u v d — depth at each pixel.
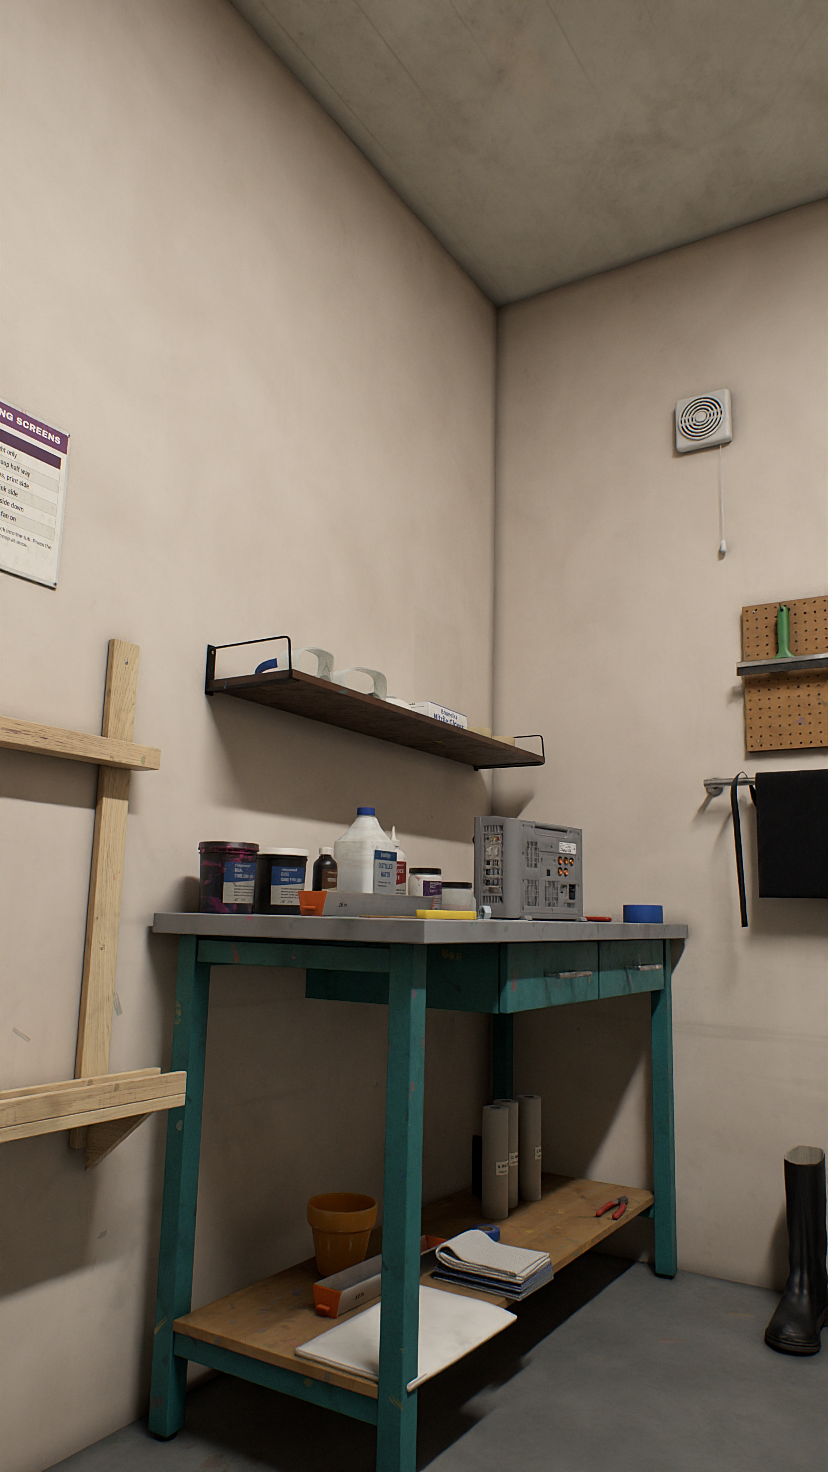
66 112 1.852
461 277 3.204
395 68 2.461
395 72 2.473
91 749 1.702
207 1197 1.962
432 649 2.874
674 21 2.314
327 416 2.506
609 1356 2.080
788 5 2.266
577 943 2.160
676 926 2.631
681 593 2.903
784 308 2.875
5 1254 1.579
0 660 1.648
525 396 3.300
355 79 2.496
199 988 1.839
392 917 1.793
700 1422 1.815
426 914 1.707
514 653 3.167
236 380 2.214
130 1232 1.794
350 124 2.639
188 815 1.992
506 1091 2.846
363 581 2.592
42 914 1.683
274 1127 2.145
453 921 1.628
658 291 3.100
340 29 2.356
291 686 2.019
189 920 1.816
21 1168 1.614
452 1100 2.790
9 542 1.672
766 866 2.557
